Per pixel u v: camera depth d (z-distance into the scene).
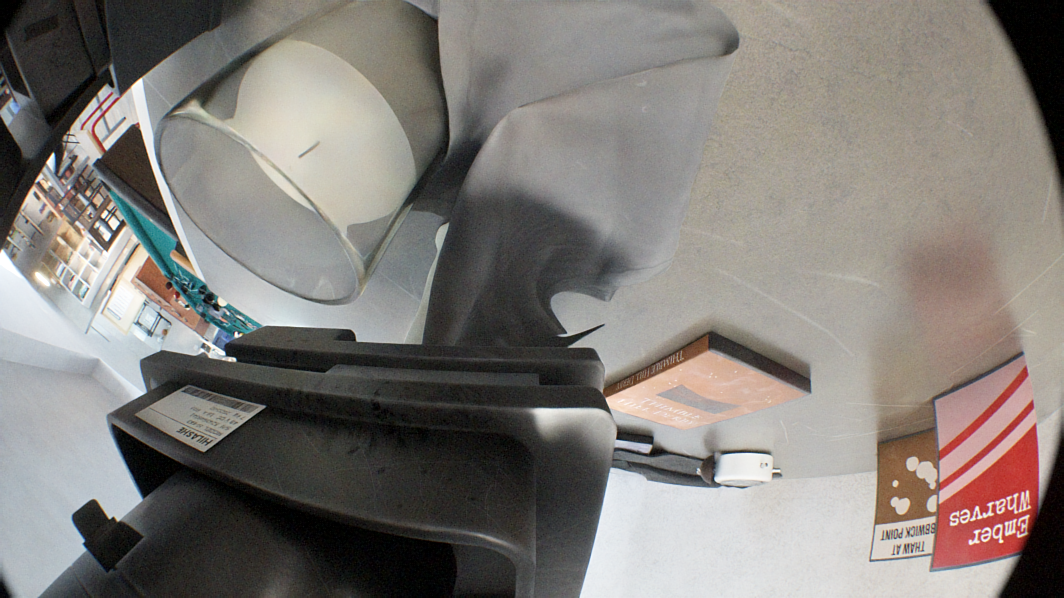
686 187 0.113
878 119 0.059
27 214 1.657
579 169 0.134
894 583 0.265
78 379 1.743
